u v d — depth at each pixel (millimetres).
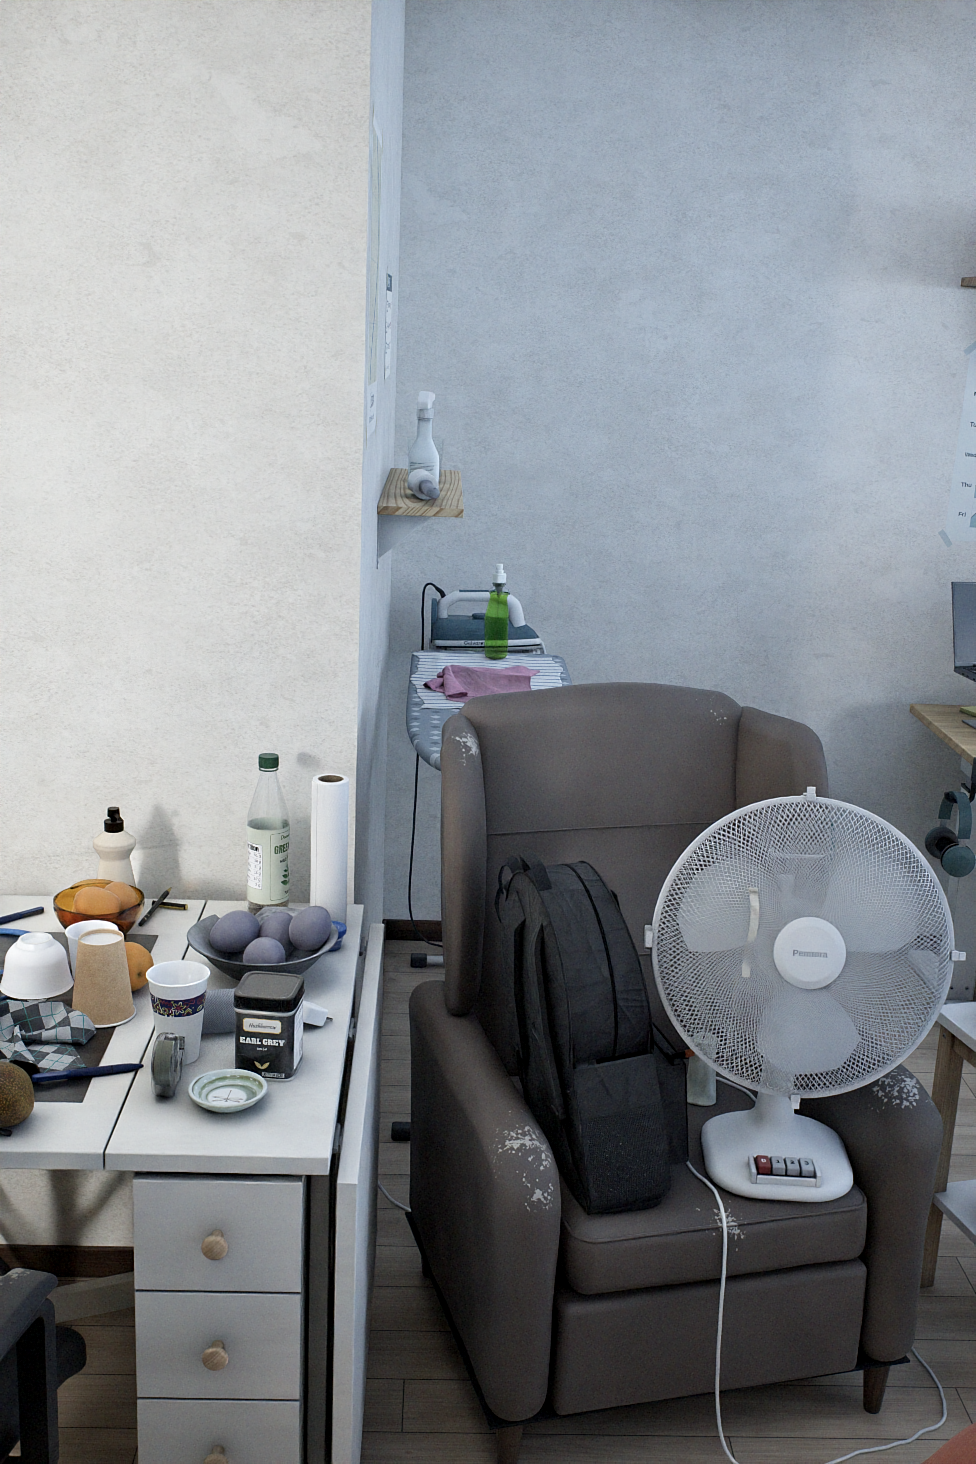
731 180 3828
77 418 2388
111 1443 2371
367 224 2338
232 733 2527
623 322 3909
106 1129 1840
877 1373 2479
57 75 2260
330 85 2275
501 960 2458
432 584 3935
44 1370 1649
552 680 3576
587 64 3748
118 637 2479
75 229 2316
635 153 3805
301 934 2240
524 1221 2168
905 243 3880
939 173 3839
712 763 2757
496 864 2663
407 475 3578
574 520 4035
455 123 3774
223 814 2562
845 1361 2423
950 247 3886
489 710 2651
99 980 2085
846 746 4220
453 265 3860
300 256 2337
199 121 2283
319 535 2447
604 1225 2245
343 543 2452
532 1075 2458
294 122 2287
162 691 2505
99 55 2255
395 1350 2611
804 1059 2282
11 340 2355
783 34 3745
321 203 2318
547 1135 2405
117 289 2341
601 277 3879
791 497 4038
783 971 2213
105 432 2395
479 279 3871
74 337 2357
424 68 3739
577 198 3828
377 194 2585
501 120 3775
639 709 2718
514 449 3983
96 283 2337
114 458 2406
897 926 2222
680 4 3720
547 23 3722
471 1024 2516
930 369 3963
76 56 2254
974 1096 3573
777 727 2701
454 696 3378
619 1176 2241
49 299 2341
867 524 4062
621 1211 2269
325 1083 1973
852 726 4205
